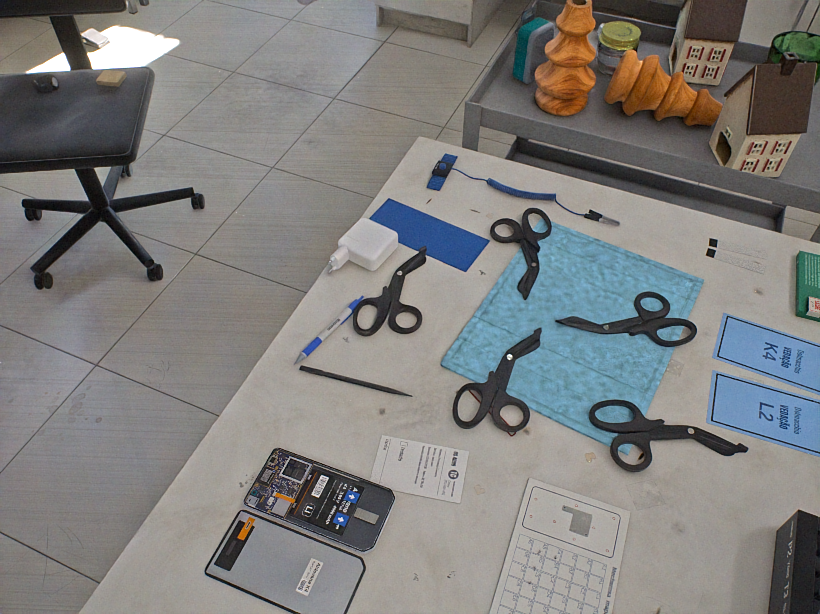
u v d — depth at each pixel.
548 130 1.157
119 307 1.991
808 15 2.287
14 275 2.070
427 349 0.907
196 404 1.785
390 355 0.901
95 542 1.554
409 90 2.697
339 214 2.244
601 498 0.776
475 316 0.937
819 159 1.147
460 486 0.783
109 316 1.970
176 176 2.363
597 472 0.796
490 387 0.854
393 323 0.922
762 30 2.376
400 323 0.935
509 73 1.309
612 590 0.710
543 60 1.272
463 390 0.850
